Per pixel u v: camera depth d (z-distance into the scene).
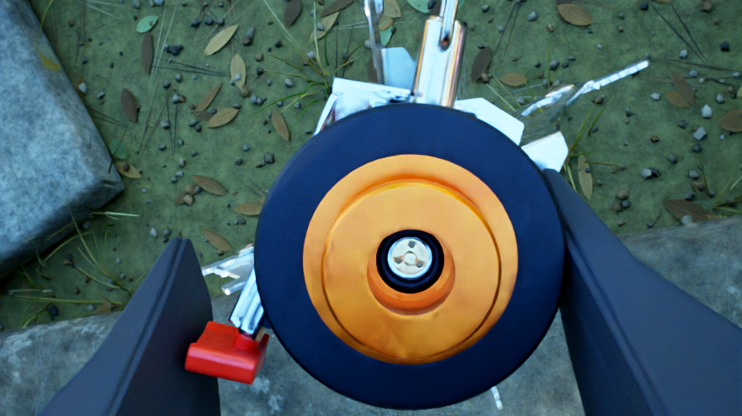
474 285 0.106
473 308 0.106
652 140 0.964
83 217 1.157
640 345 0.093
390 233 0.105
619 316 0.097
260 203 1.102
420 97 0.118
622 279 0.103
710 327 0.093
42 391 0.330
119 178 1.153
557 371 0.273
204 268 0.200
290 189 0.111
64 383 0.327
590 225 0.114
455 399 0.114
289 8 1.110
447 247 0.105
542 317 0.113
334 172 0.110
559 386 0.272
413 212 0.104
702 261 0.262
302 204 0.111
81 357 0.326
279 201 0.111
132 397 0.106
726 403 0.083
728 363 0.088
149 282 0.124
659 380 0.088
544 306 0.112
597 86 0.186
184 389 0.122
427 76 0.117
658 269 0.266
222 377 0.119
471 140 0.109
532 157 0.136
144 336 0.114
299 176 0.110
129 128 1.174
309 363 0.114
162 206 1.148
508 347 0.113
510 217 0.111
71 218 1.141
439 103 0.117
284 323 0.113
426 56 0.117
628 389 0.094
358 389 0.114
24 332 0.345
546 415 0.273
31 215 1.122
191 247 0.135
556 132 0.136
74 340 0.329
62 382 0.328
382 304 0.107
